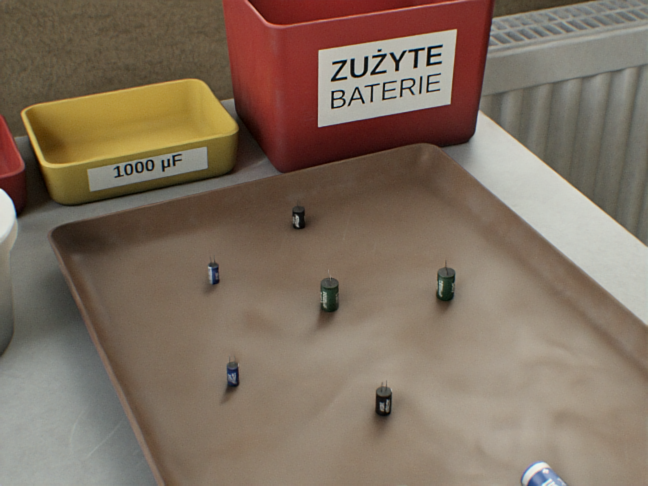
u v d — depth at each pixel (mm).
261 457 492
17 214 675
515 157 741
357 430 507
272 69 671
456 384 535
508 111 1018
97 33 925
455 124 742
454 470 485
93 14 915
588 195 1118
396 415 516
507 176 719
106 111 755
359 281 610
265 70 680
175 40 956
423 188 698
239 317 582
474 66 720
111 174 680
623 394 528
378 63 690
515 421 512
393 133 726
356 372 543
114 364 537
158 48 954
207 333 570
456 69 716
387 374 541
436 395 528
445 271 589
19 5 886
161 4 934
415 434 505
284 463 489
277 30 653
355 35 673
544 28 1027
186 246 641
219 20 963
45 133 745
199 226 656
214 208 662
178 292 601
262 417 515
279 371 544
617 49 1030
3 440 508
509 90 1004
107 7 916
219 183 712
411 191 695
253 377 540
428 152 711
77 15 910
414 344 562
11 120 934
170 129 769
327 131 706
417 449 497
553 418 514
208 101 756
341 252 635
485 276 614
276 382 536
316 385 535
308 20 783
